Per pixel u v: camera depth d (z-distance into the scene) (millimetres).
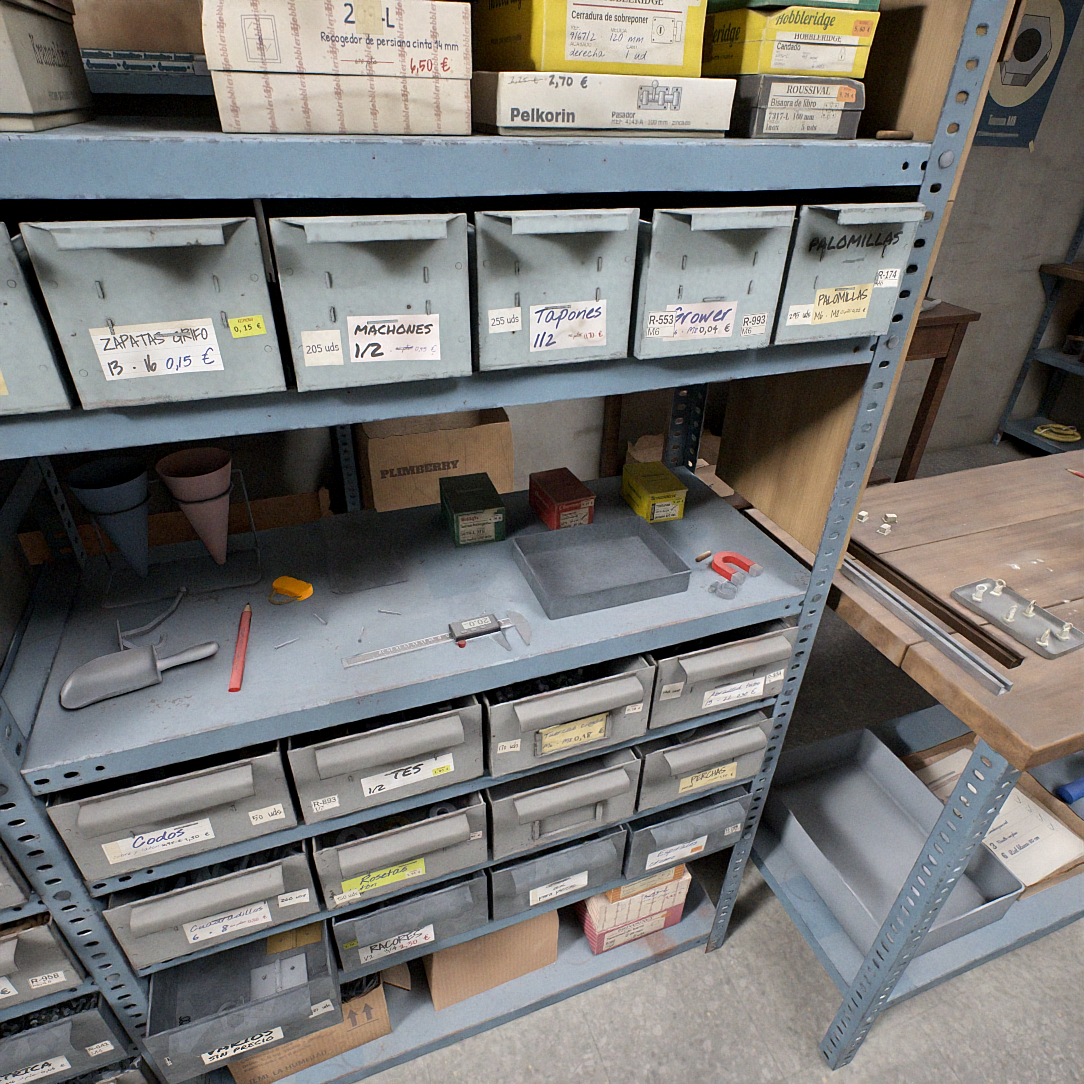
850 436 818
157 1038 835
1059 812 1470
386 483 2157
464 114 555
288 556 985
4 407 498
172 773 874
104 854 742
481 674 810
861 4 628
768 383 1005
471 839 938
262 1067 1139
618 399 2684
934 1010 1362
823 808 1485
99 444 540
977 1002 1376
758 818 1220
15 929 829
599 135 604
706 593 935
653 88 597
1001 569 1048
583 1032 1315
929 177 673
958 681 840
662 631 882
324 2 489
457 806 1049
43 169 445
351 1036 1197
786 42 623
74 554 967
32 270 483
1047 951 1463
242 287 507
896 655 916
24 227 446
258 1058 1121
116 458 869
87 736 704
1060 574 1040
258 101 506
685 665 895
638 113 604
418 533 1045
